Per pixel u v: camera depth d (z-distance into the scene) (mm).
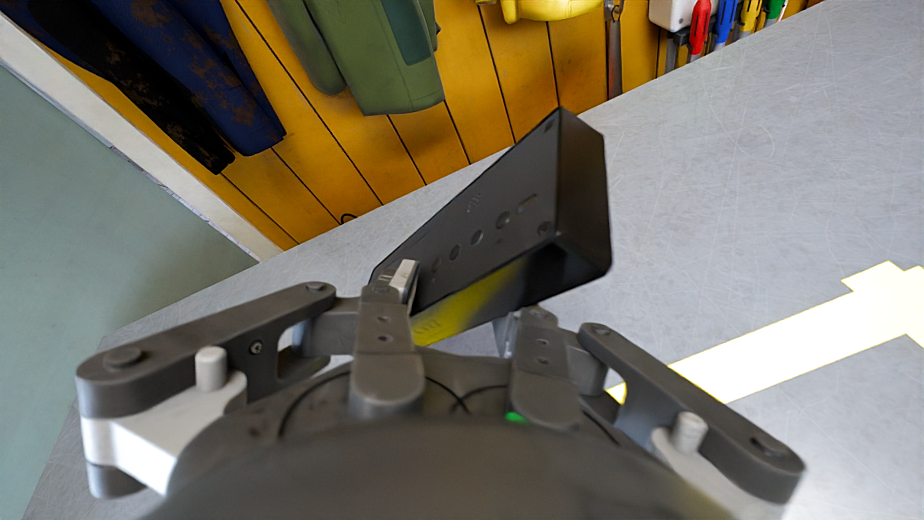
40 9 528
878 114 307
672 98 398
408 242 200
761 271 265
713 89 386
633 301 283
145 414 64
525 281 110
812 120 325
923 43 334
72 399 566
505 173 136
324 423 60
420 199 438
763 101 355
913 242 244
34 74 689
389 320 86
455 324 144
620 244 315
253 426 57
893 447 192
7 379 506
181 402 68
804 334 234
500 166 143
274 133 749
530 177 119
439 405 69
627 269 300
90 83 730
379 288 113
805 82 352
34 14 531
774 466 66
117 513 322
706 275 276
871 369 213
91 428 61
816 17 399
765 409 218
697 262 284
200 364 70
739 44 414
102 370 62
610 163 373
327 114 895
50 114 720
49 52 680
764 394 223
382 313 89
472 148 1072
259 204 1021
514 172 130
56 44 648
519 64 931
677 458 75
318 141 938
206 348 72
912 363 209
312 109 879
